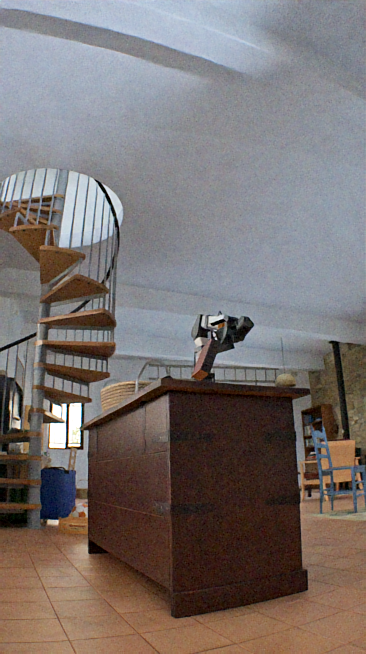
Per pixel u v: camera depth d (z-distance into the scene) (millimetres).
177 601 1153
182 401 1402
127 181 3904
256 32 2266
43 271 3748
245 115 3134
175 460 1323
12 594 1300
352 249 5186
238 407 1487
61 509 3584
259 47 2200
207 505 1314
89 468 2368
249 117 3154
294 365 9461
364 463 7950
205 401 1438
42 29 2277
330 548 2096
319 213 4448
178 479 1306
